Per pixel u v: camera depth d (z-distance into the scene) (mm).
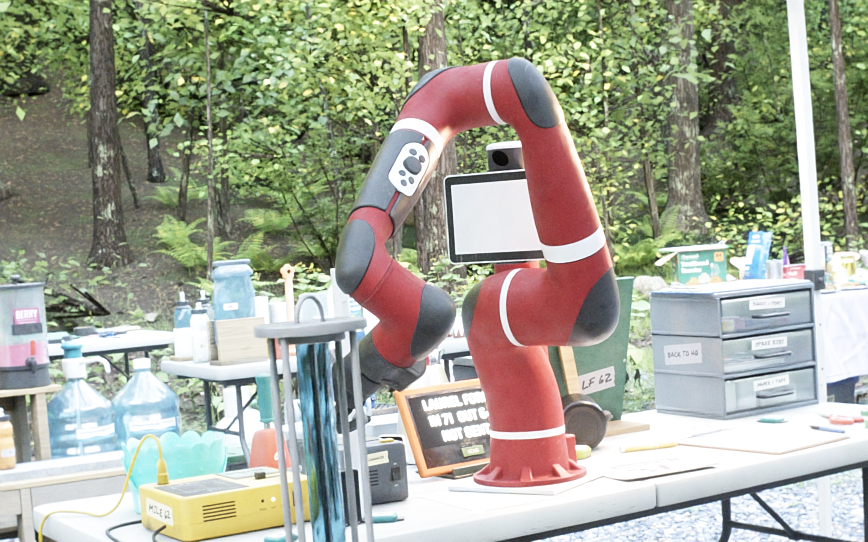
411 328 2270
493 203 2771
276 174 17307
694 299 3456
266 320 6236
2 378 5496
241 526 2486
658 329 3583
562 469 2732
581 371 3354
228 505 2473
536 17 18386
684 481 2732
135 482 2717
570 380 3281
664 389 3579
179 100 18081
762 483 2839
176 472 2686
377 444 2692
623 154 19244
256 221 19446
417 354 2302
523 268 2684
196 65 17831
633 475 2761
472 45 21243
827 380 7302
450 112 2473
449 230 2828
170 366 6018
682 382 3518
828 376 7301
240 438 5810
